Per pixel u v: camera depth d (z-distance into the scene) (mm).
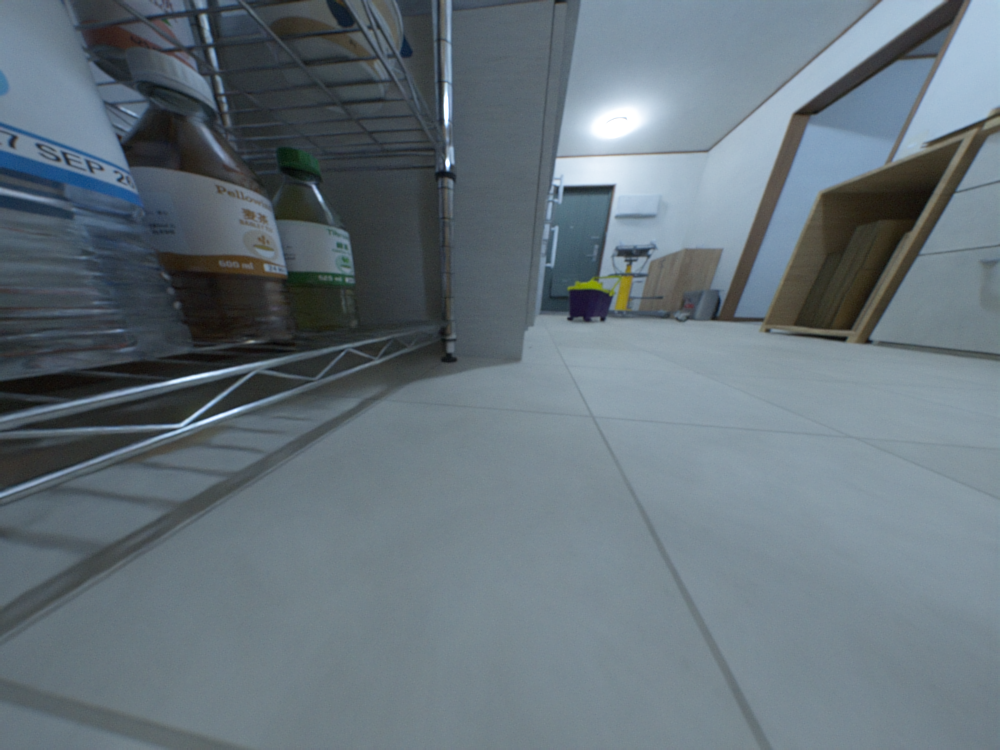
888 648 88
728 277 2421
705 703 74
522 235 442
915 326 813
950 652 87
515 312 490
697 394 342
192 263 167
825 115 1939
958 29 1170
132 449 94
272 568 108
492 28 357
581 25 1647
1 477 155
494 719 70
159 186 151
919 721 72
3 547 113
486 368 445
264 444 198
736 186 2434
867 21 1521
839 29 1627
